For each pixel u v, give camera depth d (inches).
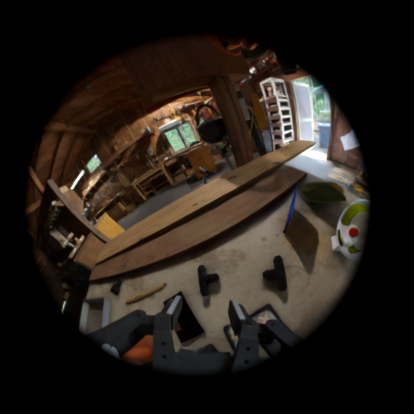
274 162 13.50
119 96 43.68
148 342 2.62
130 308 5.66
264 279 4.77
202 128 19.69
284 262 4.82
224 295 5.12
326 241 3.55
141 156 117.28
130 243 13.30
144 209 115.69
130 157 112.55
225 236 8.98
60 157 43.54
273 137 69.23
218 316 4.05
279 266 4.40
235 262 6.73
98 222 46.38
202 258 8.20
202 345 2.56
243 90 61.11
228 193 12.85
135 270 9.26
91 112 40.31
